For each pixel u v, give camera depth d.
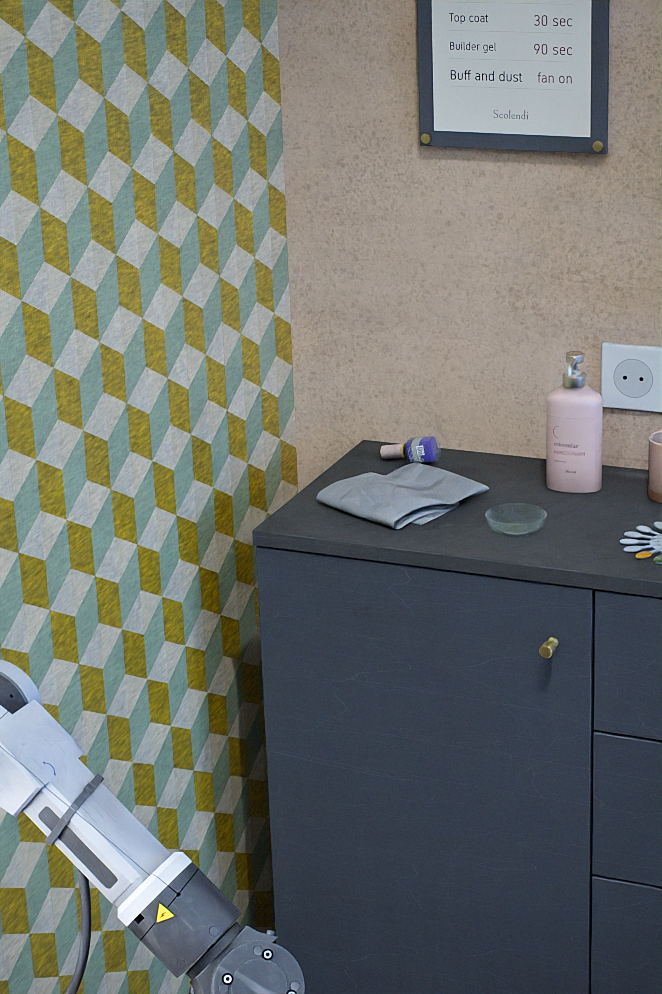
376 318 2.712
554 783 2.437
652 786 2.386
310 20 2.608
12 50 2.071
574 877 2.470
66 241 2.208
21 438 2.167
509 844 2.491
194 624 2.594
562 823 2.451
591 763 2.414
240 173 2.576
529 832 2.474
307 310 2.748
